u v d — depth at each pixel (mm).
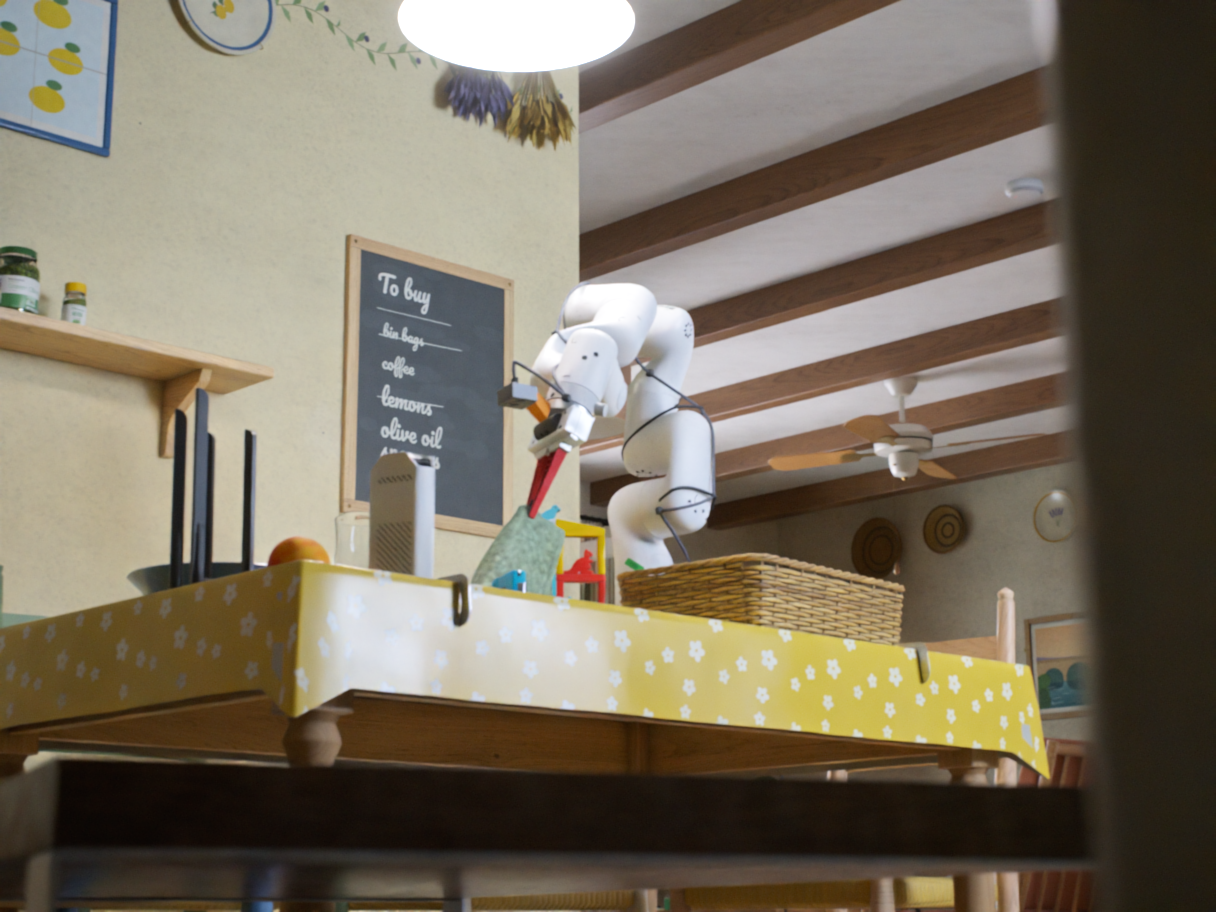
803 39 4673
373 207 4282
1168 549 340
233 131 4059
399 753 3059
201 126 4007
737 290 6864
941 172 5803
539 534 2758
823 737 2701
